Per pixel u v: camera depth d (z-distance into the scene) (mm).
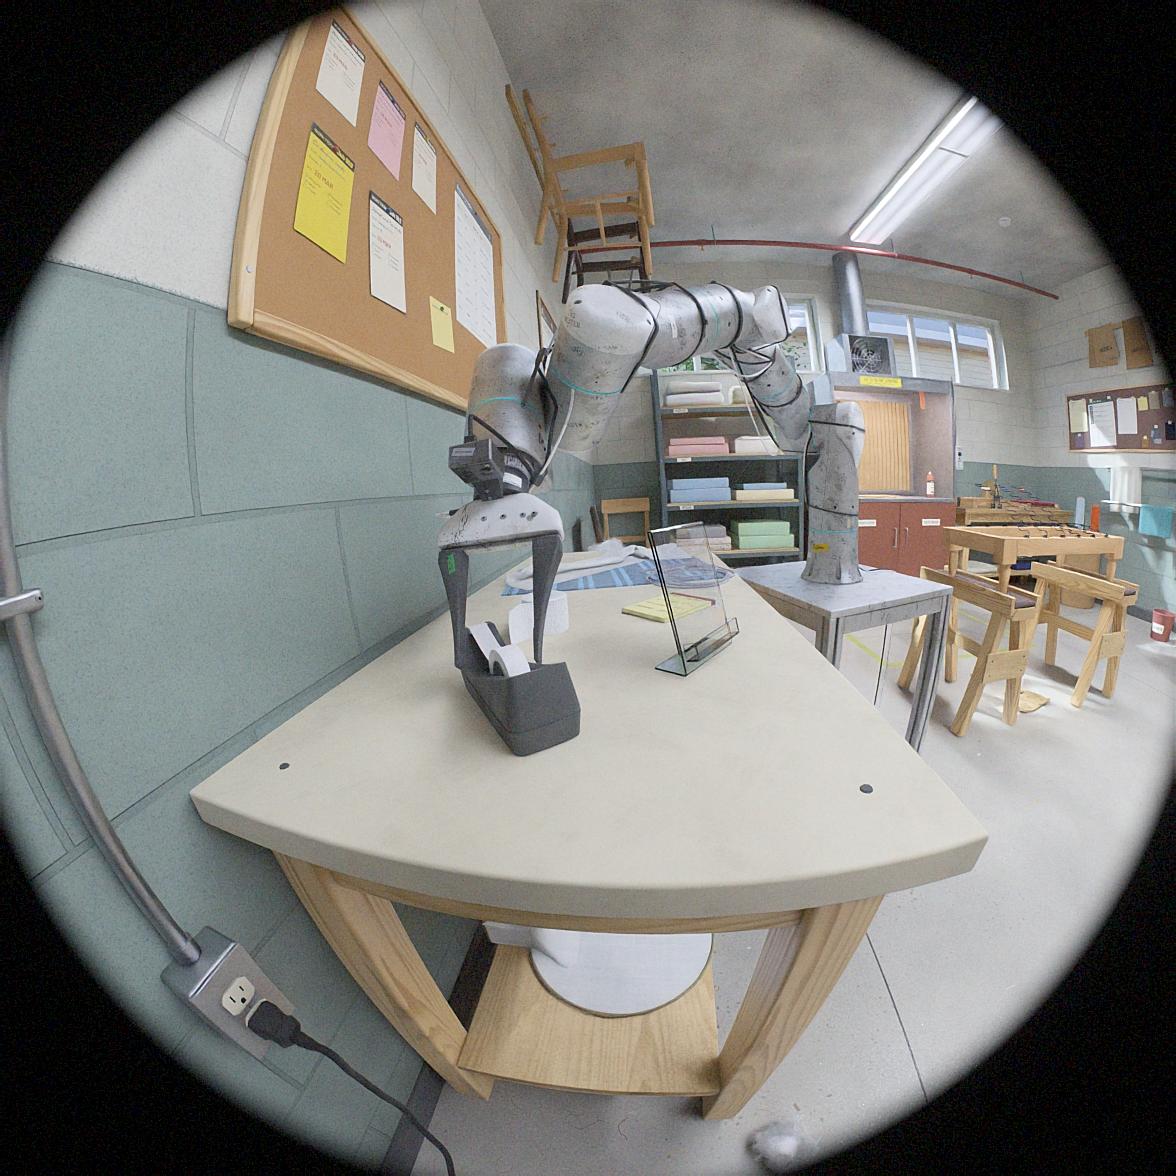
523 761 299
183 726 255
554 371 461
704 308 485
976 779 1016
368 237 469
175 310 228
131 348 197
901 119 1036
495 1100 422
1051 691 1321
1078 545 1054
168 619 253
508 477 434
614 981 509
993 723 1264
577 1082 350
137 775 203
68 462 162
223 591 313
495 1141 340
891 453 3013
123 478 210
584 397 467
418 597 686
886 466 3042
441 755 309
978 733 1238
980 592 1247
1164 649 1194
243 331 310
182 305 234
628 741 316
